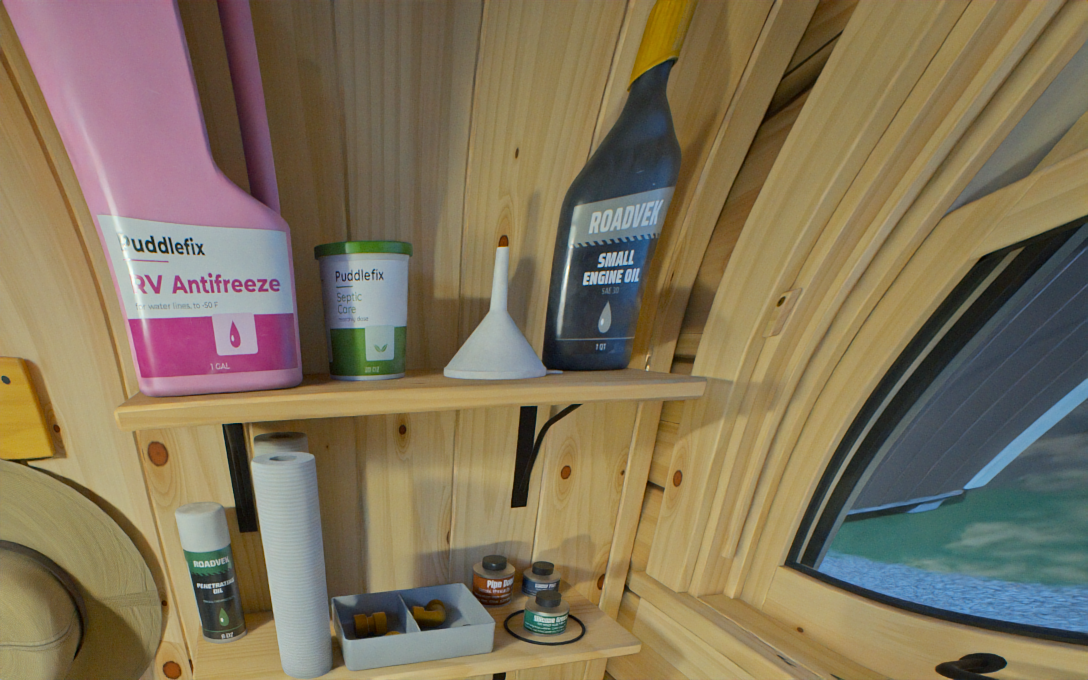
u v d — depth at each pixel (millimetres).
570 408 656
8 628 652
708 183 681
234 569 731
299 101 573
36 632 658
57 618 676
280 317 502
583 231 571
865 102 582
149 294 469
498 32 589
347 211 613
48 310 605
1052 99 587
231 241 462
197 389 514
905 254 601
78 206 576
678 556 792
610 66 621
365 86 578
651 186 565
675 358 809
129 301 474
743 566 761
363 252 520
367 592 861
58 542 705
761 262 628
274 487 556
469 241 647
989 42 567
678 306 733
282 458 583
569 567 913
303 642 651
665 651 851
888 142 581
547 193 643
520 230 653
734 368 655
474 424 761
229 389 521
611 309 608
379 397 512
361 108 582
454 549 853
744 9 637
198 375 507
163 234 452
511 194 635
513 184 632
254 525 768
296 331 524
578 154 636
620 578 945
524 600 848
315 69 569
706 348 690
